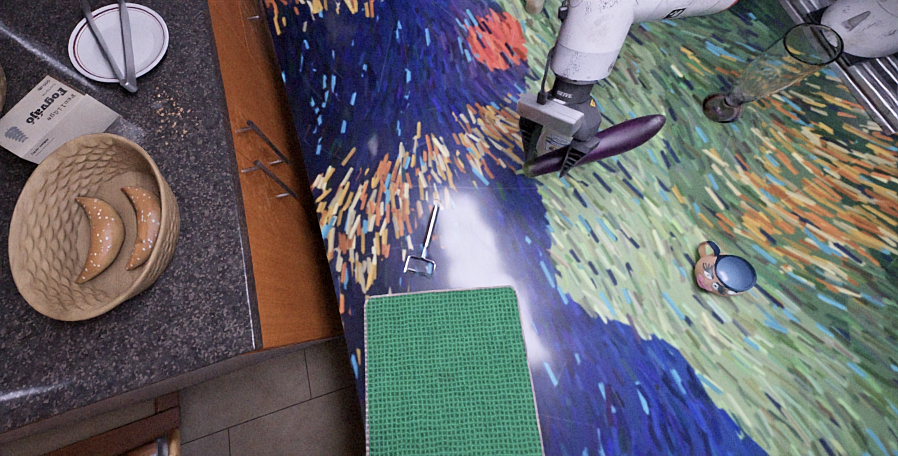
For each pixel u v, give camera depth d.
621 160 0.792
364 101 0.861
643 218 0.754
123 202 0.618
